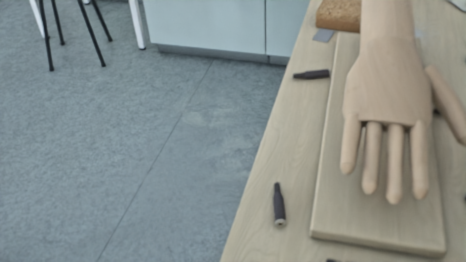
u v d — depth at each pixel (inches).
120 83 86.55
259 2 78.81
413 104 17.54
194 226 59.95
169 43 89.50
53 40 100.89
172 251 57.14
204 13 83.14
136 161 69.96
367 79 18.31
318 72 25.07
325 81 25.06
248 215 18.24
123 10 110.71
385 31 19.69
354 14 28.45
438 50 26.89
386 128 17.82
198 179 66.40
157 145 72.53
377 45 18.97
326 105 23.43
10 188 66.90
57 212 62.94
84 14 85.39
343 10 28.93
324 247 16.92
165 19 86.26
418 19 29.89
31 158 71.66
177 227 59.96
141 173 67.92
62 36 97.64
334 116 21.73
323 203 17.71
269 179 19.68
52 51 97.17
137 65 91.17
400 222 16.84
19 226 61.40
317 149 20.96
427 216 16.99
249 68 88.28
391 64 18.35
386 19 20.46
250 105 79.29
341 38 27.28
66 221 61.65
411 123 17.19
